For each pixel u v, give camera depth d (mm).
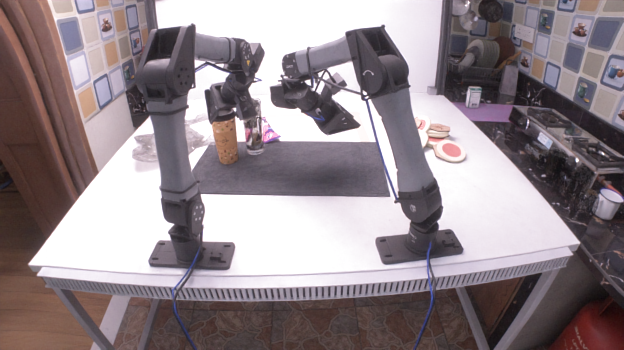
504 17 2036
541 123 1291
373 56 560
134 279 636
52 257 664
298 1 1357
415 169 616
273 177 954
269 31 1425
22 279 1600
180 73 514
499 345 989
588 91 1354
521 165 1177
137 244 723
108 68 1412
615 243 780
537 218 778
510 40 1987
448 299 1584
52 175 1286
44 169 1284
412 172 618
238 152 1084
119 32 1478
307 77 769
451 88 1977
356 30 563
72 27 1089
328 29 1434
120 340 1350
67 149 1228
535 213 796
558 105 1598
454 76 2220
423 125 1136
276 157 1051
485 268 654
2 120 1145
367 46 562
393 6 1381
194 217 629
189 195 616
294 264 682
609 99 1226
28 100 1071
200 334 1432
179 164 582
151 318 1249
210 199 875
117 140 1555
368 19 1413
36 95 1064
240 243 735
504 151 1273
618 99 1176
